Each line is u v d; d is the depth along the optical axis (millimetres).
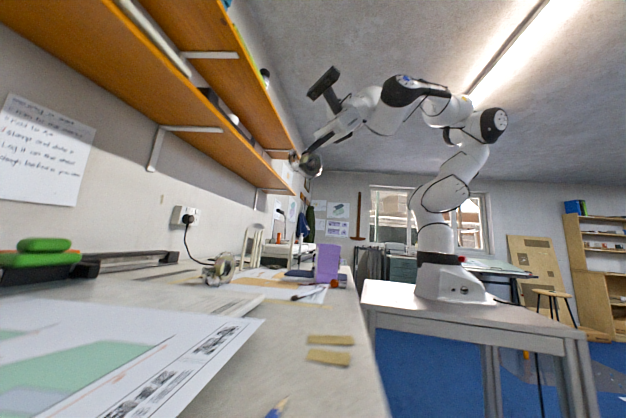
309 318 327
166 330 206
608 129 2163
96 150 559
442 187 635
